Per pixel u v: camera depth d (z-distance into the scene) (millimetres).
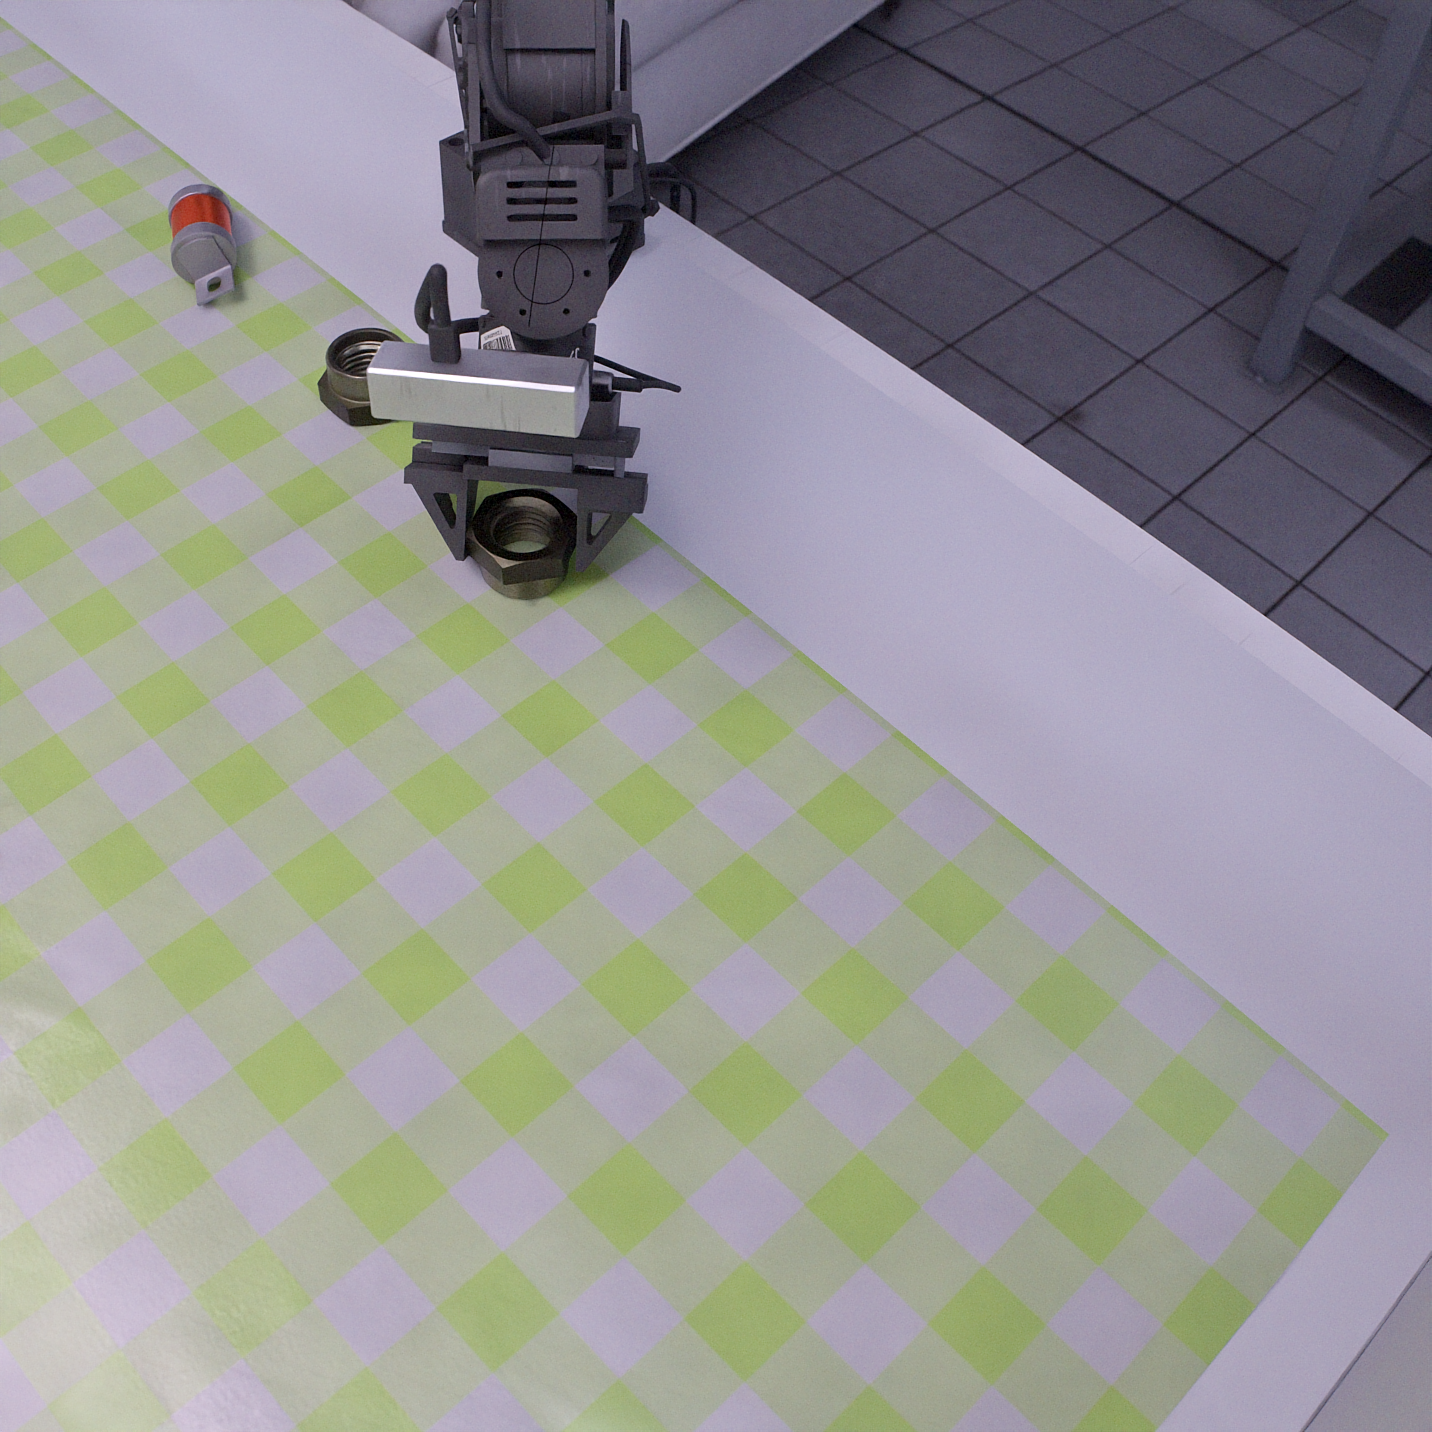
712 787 721
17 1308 556
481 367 633
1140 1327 581
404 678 747
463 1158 606
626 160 702
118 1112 606
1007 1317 581
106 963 645
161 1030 629
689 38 2085
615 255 756
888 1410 558
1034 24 2752
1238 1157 626
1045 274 2276
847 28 2688
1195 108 2615
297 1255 578
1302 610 1898
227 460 829
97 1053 620
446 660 755
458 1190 598
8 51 1076
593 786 717
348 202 978
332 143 1019
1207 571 1926
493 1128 614
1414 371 1967
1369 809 739
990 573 816
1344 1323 586
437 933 666
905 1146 621
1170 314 2242
